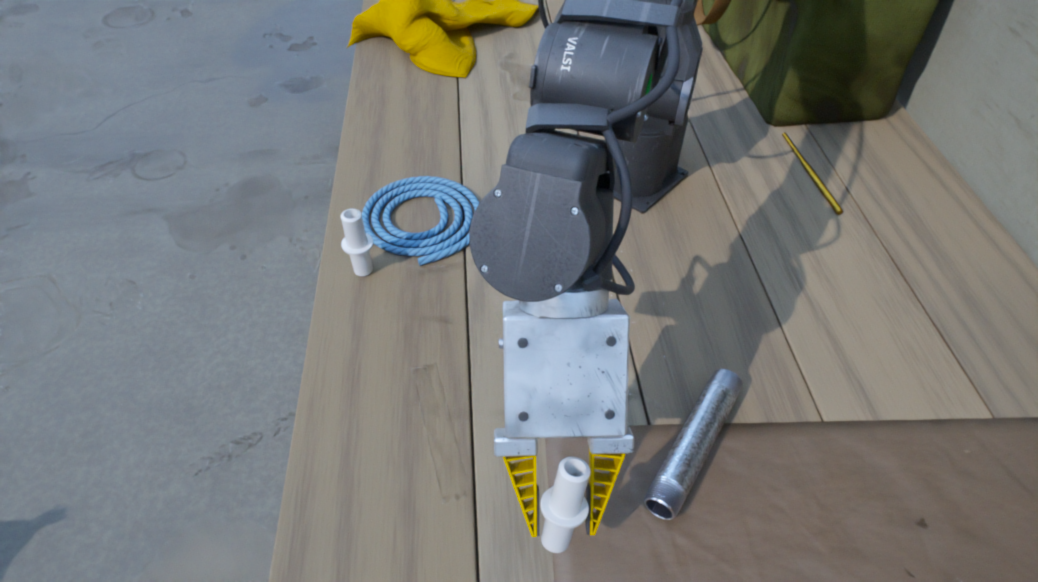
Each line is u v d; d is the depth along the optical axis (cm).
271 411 148.1
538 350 38.2
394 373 58.9
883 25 76.1
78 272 175.3
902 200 76.1
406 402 56.9
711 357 60.7
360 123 84.4
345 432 54.9
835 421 56.2
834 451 54.3
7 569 124.4
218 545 128.0
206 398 150.1
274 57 250.9
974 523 50.5
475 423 55.6
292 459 53.2
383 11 93.7
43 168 204.1
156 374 154.2
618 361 38.5
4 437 142.7
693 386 58.5
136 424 145.3
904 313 64.6
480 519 50.1
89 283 172.7
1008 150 73.8
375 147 81.1
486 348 60.9
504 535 49.3
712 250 70.0
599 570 47.7
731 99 89.7
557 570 47.6
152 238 184.3
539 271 31.0
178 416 146.8
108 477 137.0
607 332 38.1
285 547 48.5
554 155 29.8
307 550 48.4
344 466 52.8
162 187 199.0
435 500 51.1
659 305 64.8
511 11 100.5
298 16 273.1
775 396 57.9
